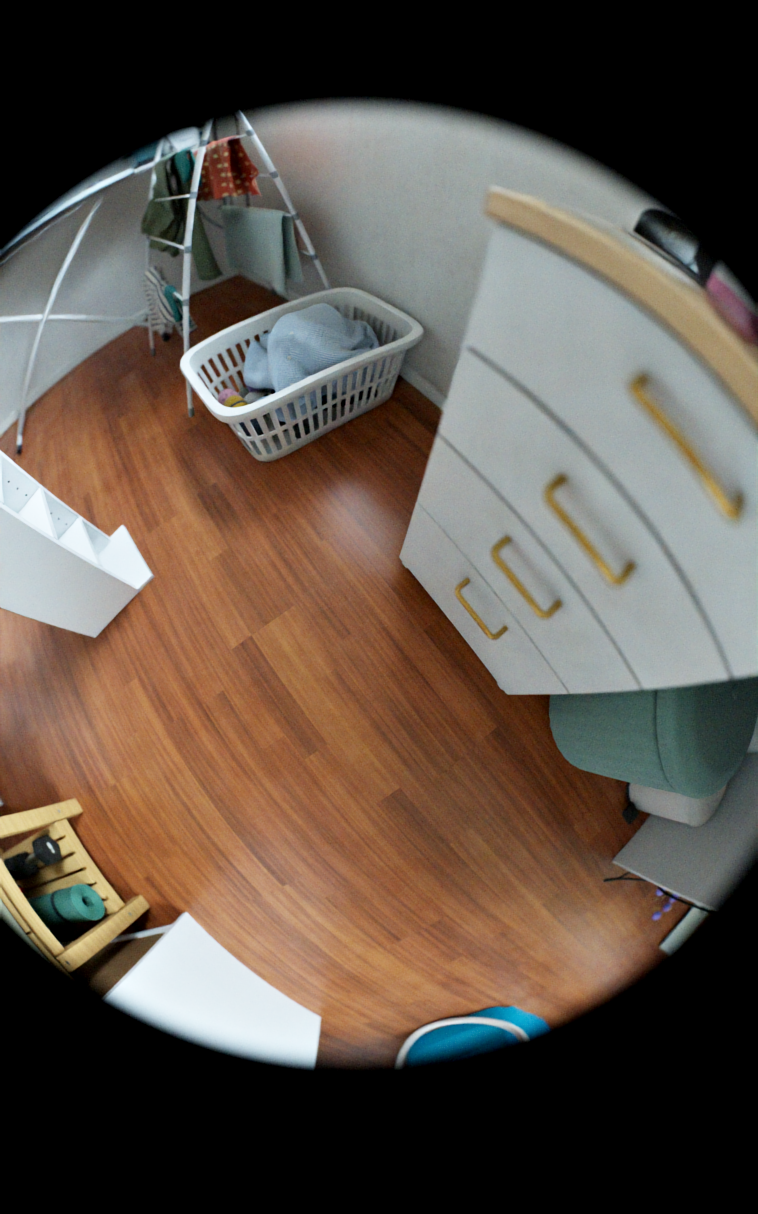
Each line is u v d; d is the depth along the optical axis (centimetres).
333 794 68.0
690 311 7.2
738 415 8.8
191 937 47.8
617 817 62.7
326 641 77.9
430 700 74.2
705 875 25.9
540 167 19.5
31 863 39.7
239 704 73.6
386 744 71.4
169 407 99.8
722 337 6.5
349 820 66.1
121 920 41.6
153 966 30.3
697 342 8.1
